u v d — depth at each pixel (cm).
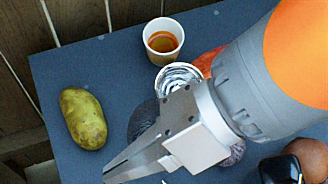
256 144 83.7
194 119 49.9
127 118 84.4
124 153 57.0
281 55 45.1
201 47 88.7
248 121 47.6
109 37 88.8
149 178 81.5
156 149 53.7
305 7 44.4
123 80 86.5
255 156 83.0
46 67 86.8
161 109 54.4
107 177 56.2
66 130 83.5
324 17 43.1
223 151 51.3
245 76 46.8
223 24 90.2
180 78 83.9
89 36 103.7
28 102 124.9
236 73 47.4
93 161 82.1
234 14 90.9
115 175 55.5
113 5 95.5
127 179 55.5
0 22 88.5
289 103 45.9
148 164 53.2
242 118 47.8
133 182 81.2
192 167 52.4
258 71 46.2
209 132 49.9
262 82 46.0
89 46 88.2
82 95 80.8
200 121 49.3
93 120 79.2
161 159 51.8
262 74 46.0
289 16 45.3
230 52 48.9
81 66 87.0
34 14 89.7
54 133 83.3
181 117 51.4
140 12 101.3
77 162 81.9
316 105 45.5
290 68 44.7
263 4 91.7
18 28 92.2
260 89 46.2
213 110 49.6
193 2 104.5
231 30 89.9
